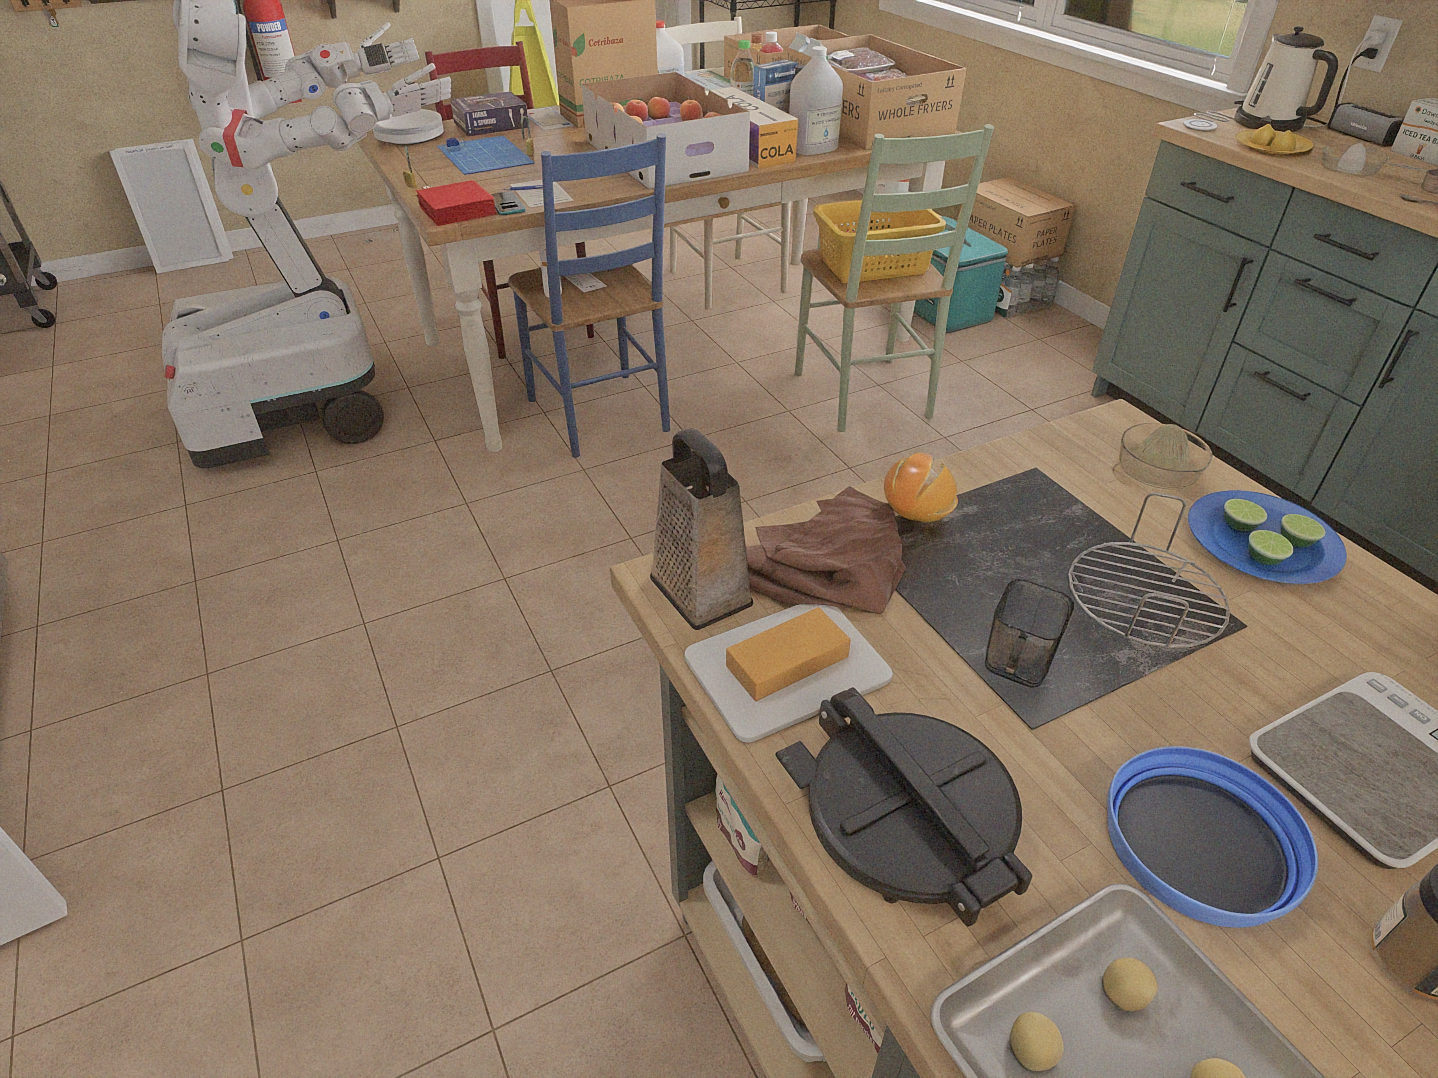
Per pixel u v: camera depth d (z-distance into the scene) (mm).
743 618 1116
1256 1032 740
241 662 2282
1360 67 2562
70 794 1991
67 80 3575
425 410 3166
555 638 2347
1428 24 2397
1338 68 2616
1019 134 3725
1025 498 1294
